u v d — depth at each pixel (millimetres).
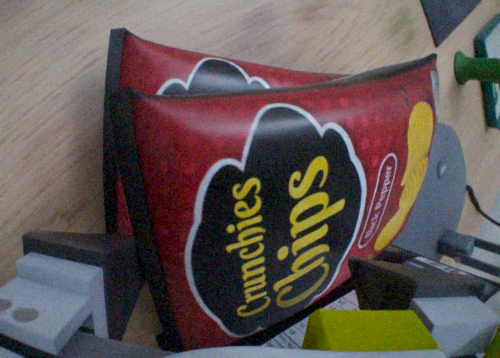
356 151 112
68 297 68
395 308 86
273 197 102
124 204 139
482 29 378
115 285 87
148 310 186
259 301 124
